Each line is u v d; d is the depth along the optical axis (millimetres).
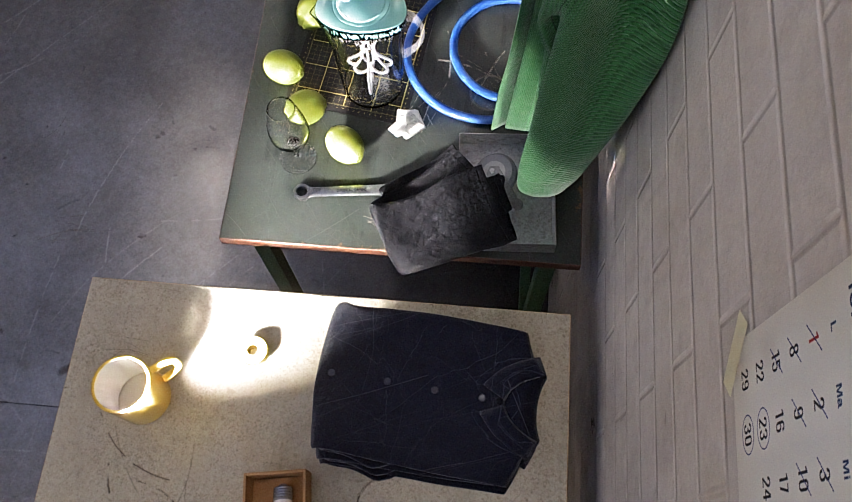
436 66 1449
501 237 1253
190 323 1237
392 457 1070
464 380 1114
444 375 1117
